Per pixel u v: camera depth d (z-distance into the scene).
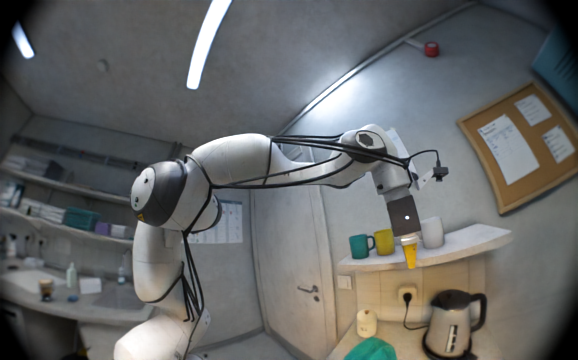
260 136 0.206
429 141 0.319
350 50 0.518
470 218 0.156
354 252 0.394
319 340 0.447
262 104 0.955
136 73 0.288
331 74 0.721
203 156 0.177
